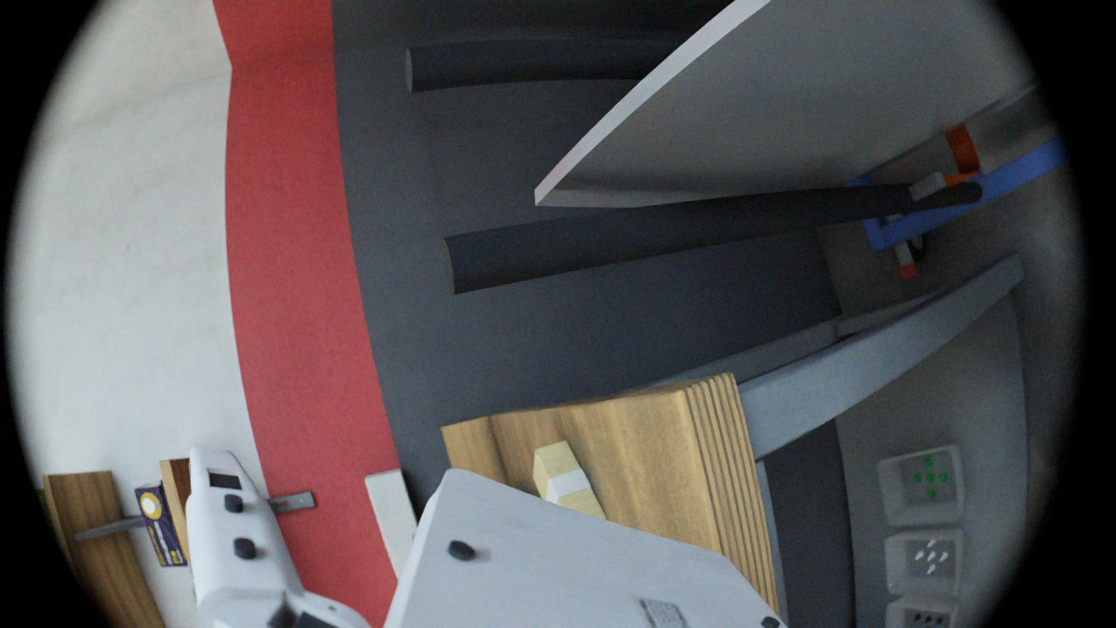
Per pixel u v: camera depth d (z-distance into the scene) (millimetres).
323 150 844
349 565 698
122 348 649
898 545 788
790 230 366
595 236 298
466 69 309
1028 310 582
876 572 846
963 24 136
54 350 583
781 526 930
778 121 252
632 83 1078
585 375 886
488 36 1002
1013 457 516
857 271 1038
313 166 832
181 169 750
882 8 141
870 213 399
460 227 885
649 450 298
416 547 86
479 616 59
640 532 117
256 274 762
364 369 784
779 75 203
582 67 338
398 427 779
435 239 867
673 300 970
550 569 81
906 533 769
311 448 729
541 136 974
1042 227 520
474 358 840
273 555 61
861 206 388
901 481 794
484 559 76
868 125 263
